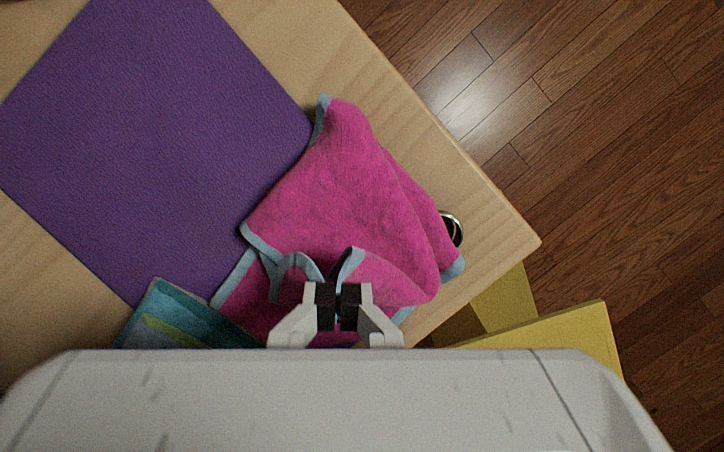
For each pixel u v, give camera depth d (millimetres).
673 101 839
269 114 225
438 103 848
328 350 130
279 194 213
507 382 123
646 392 1035
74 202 241
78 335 270
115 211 242
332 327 169
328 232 224
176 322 246
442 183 238
